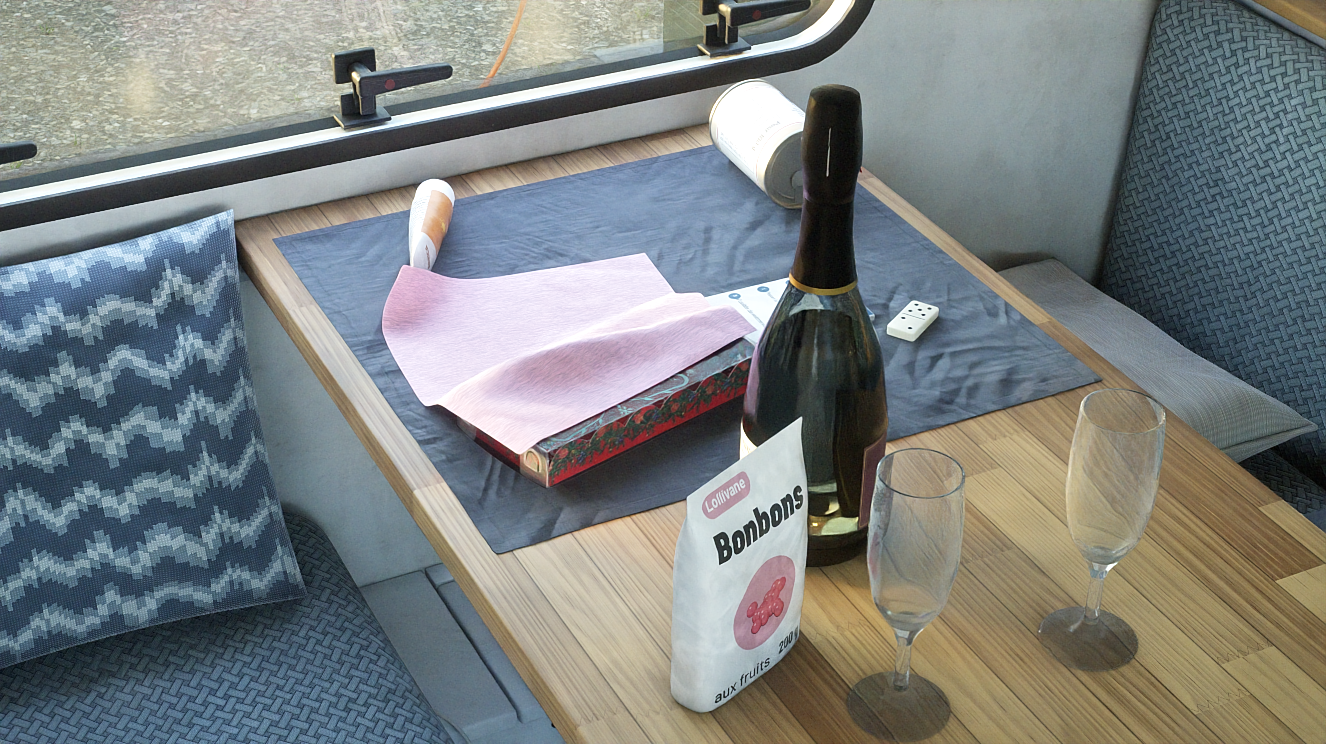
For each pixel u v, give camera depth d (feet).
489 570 4.652
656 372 5.129
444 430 5.099
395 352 5.381
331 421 6.460
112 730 5.561
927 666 4.406
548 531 4.768
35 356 5.532
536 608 4.544
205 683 5.710
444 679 6.441
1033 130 7.197
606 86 6.321
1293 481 6.564
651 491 4.903
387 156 6.101
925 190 7.105
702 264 5.792
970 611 4.560
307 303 5.591
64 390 5.563
